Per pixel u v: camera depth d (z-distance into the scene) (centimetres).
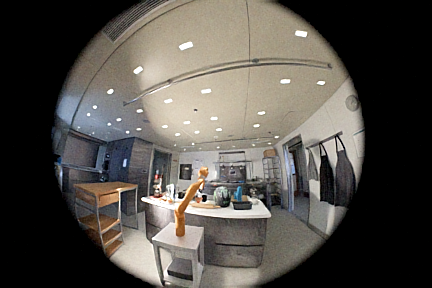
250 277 44.8
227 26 39.1
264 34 39.9
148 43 45.7
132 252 68.2
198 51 57.1
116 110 117.2
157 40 45.2
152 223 109.6
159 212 112.8
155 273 46.6
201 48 54.8
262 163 331.7
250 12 28.0
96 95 79.1
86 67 39.1
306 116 128.5
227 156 378.4
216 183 300.1
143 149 257.0
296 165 324.7
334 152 78.3
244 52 55.9
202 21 36.4
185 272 46.9
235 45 51.5
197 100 111.8
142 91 91.1
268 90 90.5
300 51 42.5
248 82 84.8
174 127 184.6
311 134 129.8
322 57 37.4
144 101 107.5
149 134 220.0
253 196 132.8
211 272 59.5
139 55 52.9
